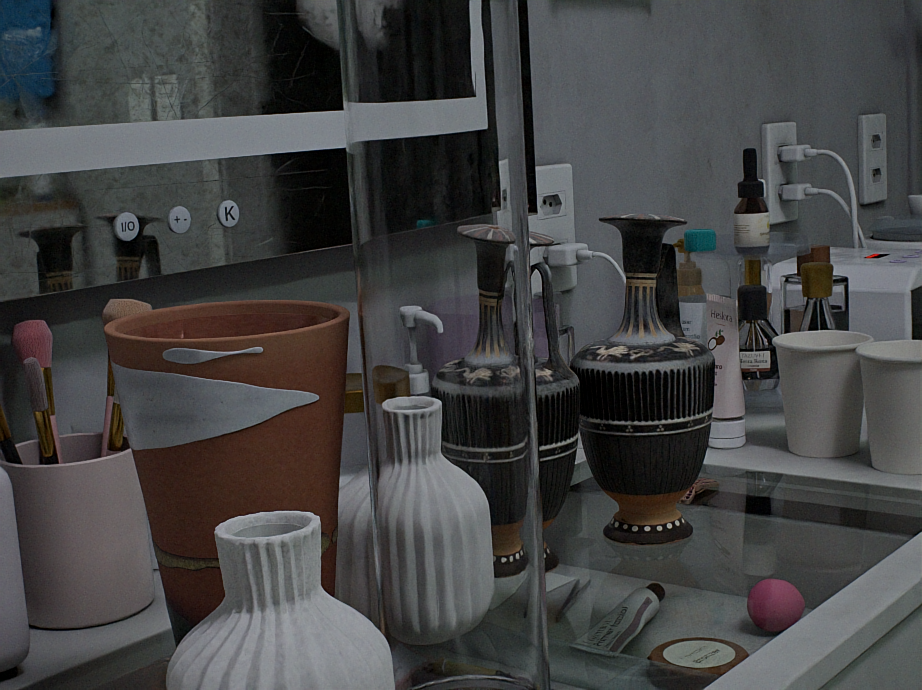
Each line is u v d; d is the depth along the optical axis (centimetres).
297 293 111.5
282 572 56.0
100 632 83.4
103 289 96.9
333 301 114.8
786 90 176.1
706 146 161.1
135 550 85.6
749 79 168.3
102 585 84.0
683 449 92.1
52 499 82.5
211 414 61.2
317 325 62.8
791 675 71.7
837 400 112.3
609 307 147.1
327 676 55.0
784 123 174.4
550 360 87.4
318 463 64.2
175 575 64.6
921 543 91.1
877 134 197.7
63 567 83.2
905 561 87.8
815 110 183.0
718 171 163.6
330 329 63.3
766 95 172.0
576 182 141.0
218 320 70.7
